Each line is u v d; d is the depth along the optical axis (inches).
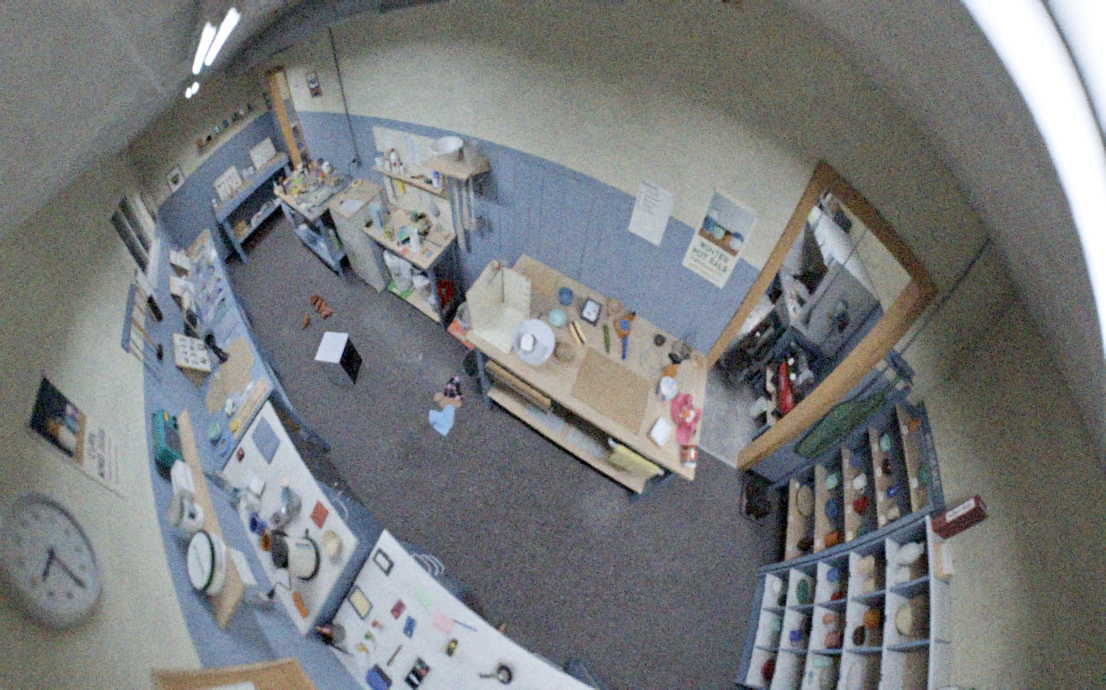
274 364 86.37
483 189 75.98
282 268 125.46
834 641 25.68
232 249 128.67
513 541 72.90
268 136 125.94
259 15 31.13
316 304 113.15
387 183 96.72
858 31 9.86
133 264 30.80
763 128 33.02
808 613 38.91
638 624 60.13
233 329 61.09
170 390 33.01
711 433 91.05
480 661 36.52
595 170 56.35
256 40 46.69
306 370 95.19
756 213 41.32
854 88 18.87
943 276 15.84
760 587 58.54
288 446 47.16
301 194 102.32
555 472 84.17
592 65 43.51
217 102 84.80
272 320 106.56
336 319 109.38
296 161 139.08
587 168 57.05
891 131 16.75
